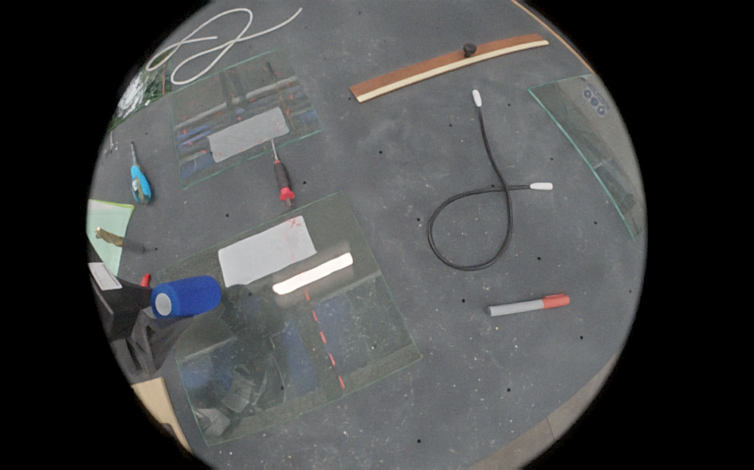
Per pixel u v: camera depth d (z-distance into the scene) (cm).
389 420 32.4
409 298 37.5
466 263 39.1
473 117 48.0
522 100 49.7
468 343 35.4
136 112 51.0
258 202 42.7
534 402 32.4
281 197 41.2
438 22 58.3
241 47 56.2
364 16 59.1
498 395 33.0
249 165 45.0
